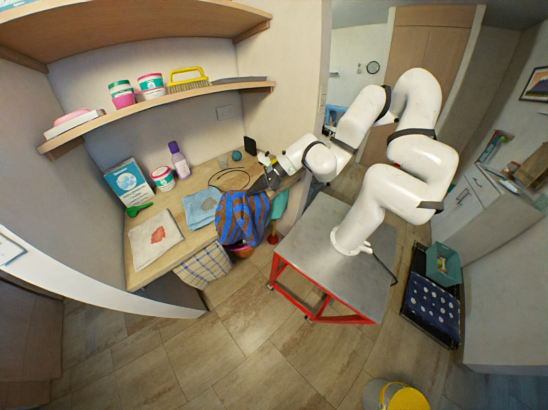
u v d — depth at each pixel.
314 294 0.822
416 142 0.186
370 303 0.244
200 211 0.486
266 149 0.860
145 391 0.344
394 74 1.097
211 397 0.370
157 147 0.626
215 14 0.321
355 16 1.080
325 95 0.475
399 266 0.785
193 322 0.739
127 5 0.168
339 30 1.549
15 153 0.109
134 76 0.416
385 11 0.786
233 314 0.784
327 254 0.388
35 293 0.463
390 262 0.309
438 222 0.792
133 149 0.550
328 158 0.292
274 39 0.439
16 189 0.102
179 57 0.487
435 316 0.362
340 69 1.953
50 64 0.197
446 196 0.803
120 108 0.286
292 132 0.640
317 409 0.273
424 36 0.621
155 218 0.491
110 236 0.355
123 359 0.467
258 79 0.523
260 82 0.512
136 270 0.330
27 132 0.141
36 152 0.162
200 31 0.428
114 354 0.477
